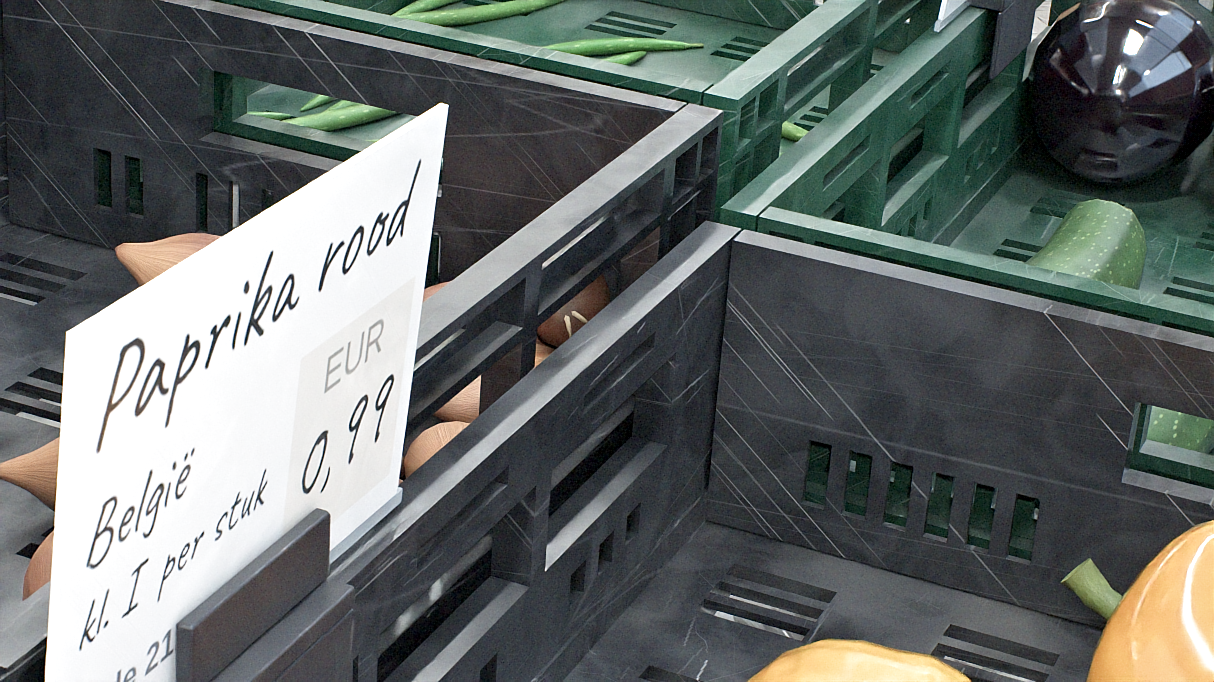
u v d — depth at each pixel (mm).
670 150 812
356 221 560
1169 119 1126
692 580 821
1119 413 781
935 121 1059
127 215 956
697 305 800
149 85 930
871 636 797
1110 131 1129
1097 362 778
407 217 585
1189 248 1110
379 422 609
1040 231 1116
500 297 730
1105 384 779
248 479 551
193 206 942
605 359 734
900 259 818
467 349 714
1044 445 795
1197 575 673
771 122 901
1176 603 672
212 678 553
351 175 550
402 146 570
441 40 899
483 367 710
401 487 650
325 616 581
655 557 817
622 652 779
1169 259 1097
